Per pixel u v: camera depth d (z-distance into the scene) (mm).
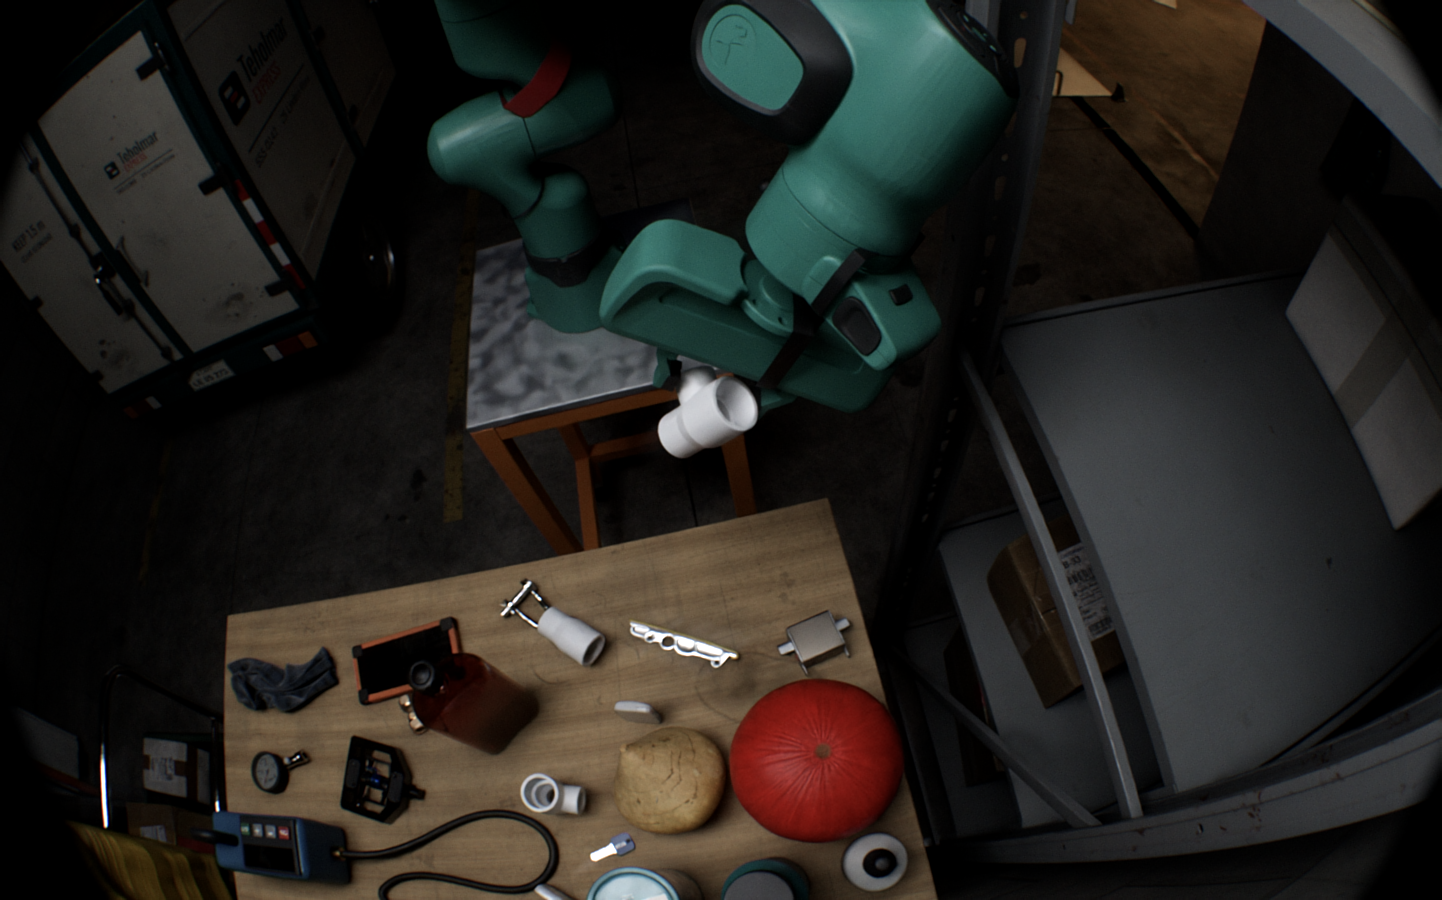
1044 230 2303
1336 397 565
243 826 576
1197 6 3603
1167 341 635
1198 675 460
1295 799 209
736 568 838
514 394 1007
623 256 450
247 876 632
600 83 780
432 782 717
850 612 795
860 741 575
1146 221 2308
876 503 1816
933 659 1391
